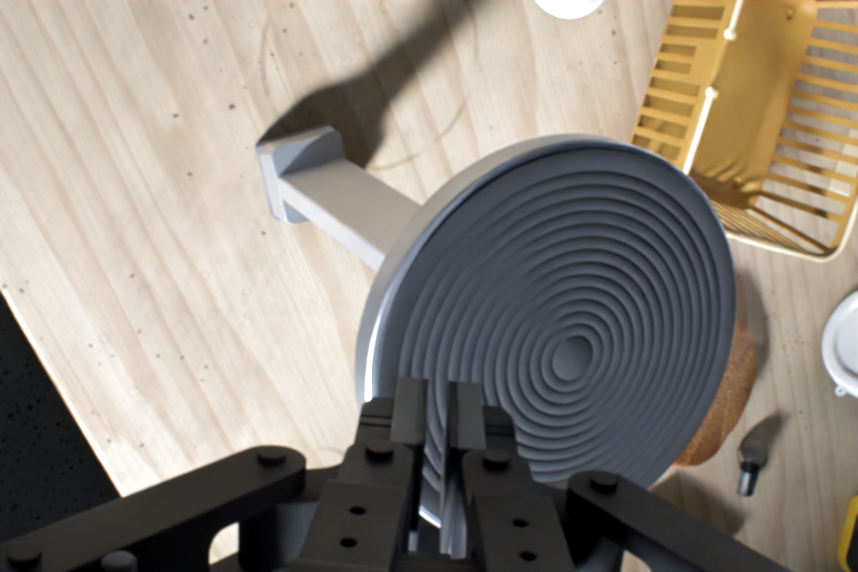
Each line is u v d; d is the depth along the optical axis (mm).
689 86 580
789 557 767
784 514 746
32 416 1339
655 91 548
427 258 242
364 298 536
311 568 119
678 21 539
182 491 150
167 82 458
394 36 498
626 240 265
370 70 498
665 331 281
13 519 1371
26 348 1308
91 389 487
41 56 429
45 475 1372
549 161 248
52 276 462
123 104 452
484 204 244
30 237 452
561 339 266
